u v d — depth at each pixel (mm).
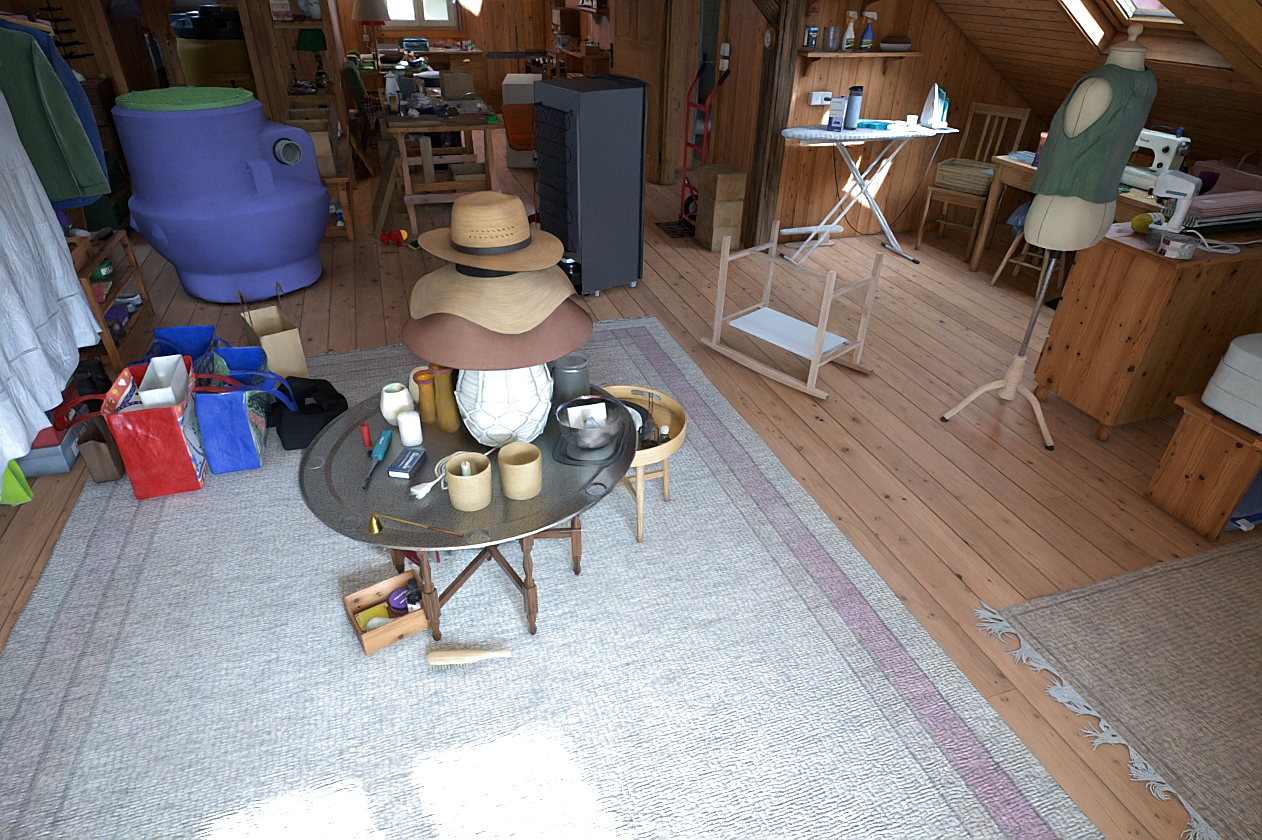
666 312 4223
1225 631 2232
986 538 2584
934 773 1810
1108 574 2443
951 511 2710
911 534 2593
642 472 2377
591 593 2302
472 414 1971
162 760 1789
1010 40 4628
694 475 2854
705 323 4105
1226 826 1714
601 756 1827
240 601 2237
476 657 2035
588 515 2630
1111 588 2378
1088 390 3153
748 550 2492
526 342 1771
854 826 1692
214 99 3739
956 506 2737
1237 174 3607
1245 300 2943
